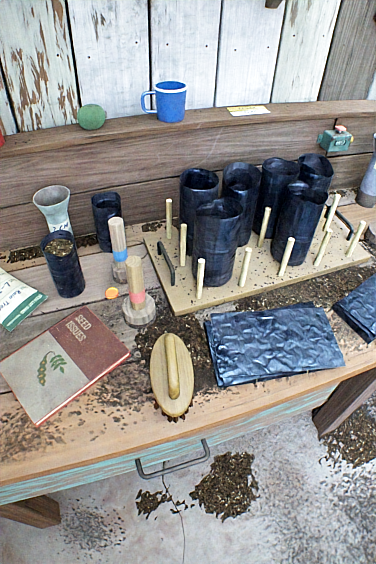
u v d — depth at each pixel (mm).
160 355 593
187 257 806
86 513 1036
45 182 751
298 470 1148
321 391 669
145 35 719
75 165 747
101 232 789
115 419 558
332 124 884
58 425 547
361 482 1111
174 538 995
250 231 817
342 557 954
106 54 723
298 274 776
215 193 696
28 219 801
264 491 1100
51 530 992
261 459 1177
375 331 660
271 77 884
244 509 1058
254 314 691
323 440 1222
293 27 800
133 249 851
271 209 793
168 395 542
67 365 607
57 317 703
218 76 843
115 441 534
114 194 790
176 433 547
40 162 714
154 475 581
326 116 847
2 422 542
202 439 629
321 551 966
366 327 666
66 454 514
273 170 804
